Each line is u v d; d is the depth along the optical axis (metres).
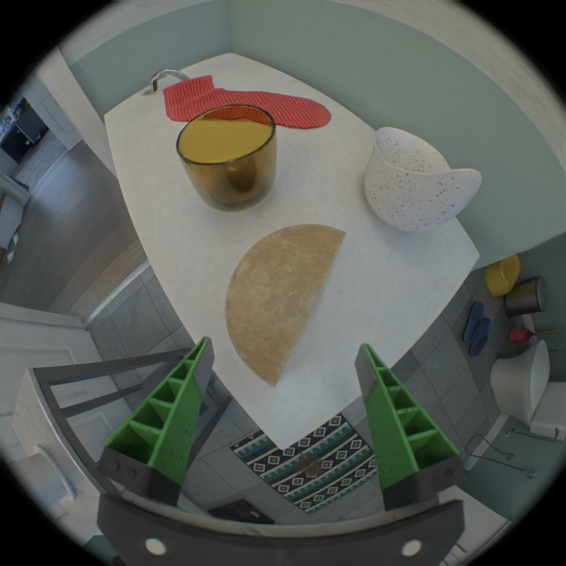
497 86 0.062
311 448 0.874
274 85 0.261
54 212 1.065
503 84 0.053
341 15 0.111
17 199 0.914
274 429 0.171
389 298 0.199
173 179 0.215
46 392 0.159
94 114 0.234
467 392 0.953
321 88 0.269
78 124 0.221
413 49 0.104
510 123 0.082
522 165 0.100
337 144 0.234
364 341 0.190
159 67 0.253
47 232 1.027
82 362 0.722
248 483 0.820
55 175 1.150
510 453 0.511
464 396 0.947
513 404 0.717
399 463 0.055
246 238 0.203
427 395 0.950
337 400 0.179
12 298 0.877
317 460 0.858
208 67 0.280
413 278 0.204
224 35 0.253
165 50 0.216
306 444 0.878
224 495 0.789
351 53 0.169
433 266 0.208
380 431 0.077
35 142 1.277
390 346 0.190
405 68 0.137
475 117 0.117
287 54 0.242
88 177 1.133
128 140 0.230
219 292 0.193
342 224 0.211
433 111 0.160
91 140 0.288
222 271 0.196
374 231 0.211
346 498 0.808
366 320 0.194
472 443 0.869
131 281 0.999
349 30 0.132
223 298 0.192
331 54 0.191
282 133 0.233
